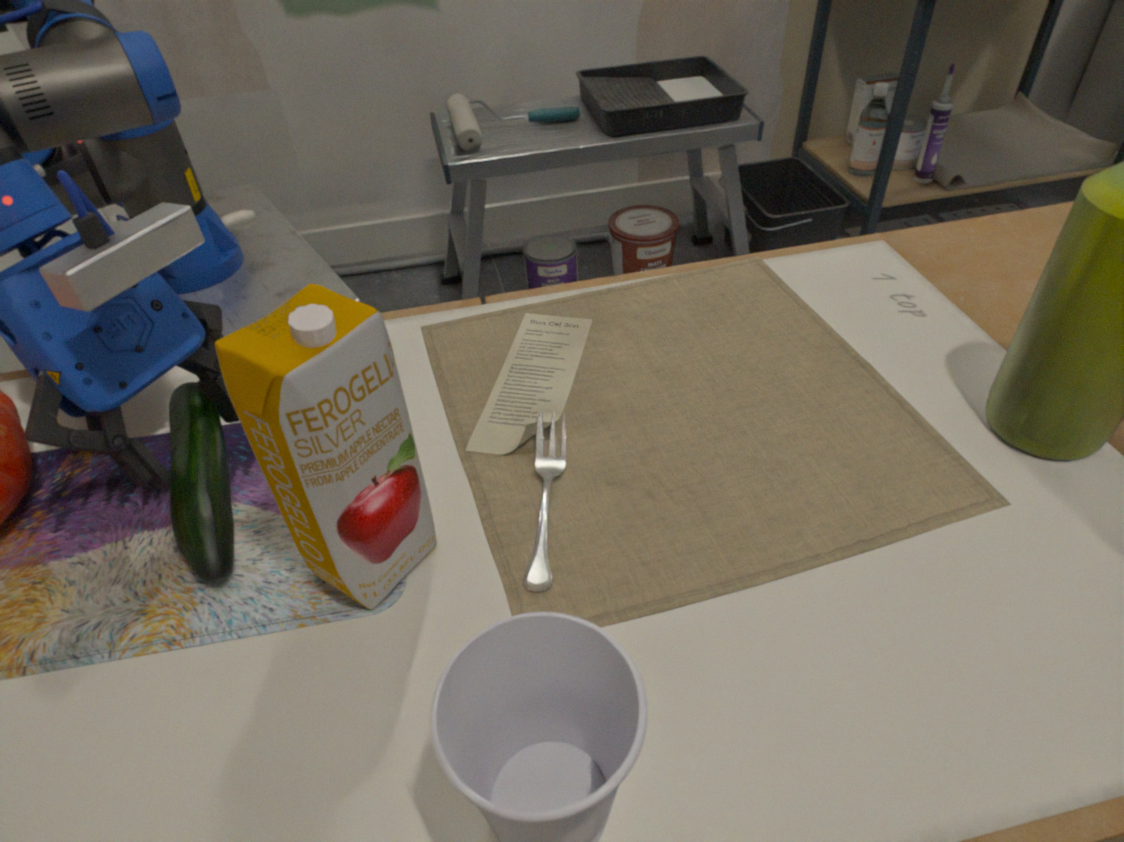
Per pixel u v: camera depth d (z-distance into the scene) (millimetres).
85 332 490
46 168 789
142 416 629
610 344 674
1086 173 2161
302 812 392
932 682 430
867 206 2074
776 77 2304
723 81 1868
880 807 383
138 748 421
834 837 373
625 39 2132
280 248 1015
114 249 433
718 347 665
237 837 385
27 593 500
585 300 727
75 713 438
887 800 385
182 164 885
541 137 1777
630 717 331
